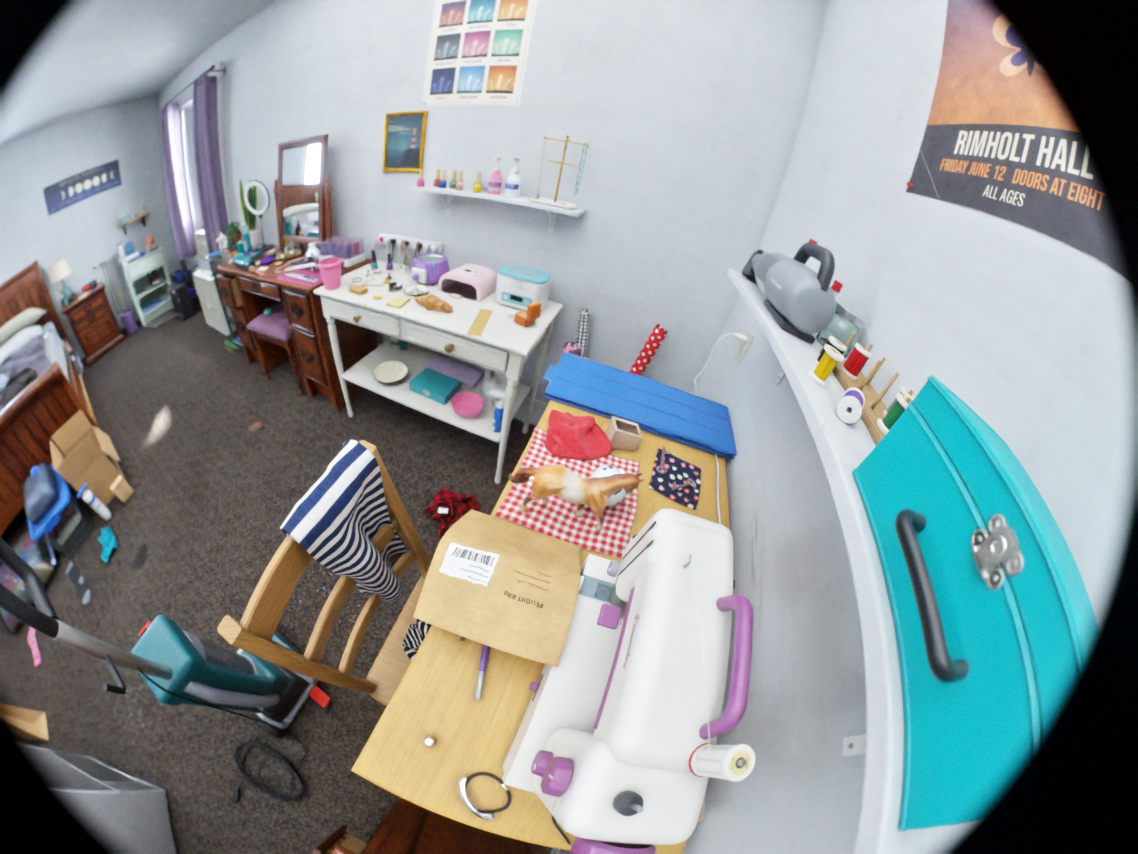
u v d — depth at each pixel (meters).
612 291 1.333
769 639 0.380
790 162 0.740
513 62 0.848
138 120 1.032
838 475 0.203
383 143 1.180
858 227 0.411
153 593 0.711
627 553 0.394
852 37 0.250
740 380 0.941
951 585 0.070
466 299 1.280
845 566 0.302
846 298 0.455
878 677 0.082
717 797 0.230
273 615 0.317
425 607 0.416
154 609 0.668
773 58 0.536
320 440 1.568
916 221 0.247
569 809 0.134
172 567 0.835
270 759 0.485
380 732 0.300
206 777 0.311
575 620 0.414
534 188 1.171
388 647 0.624
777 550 0.482
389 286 1.271
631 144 0.948
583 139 0.991
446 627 0.395
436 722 0.331
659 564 0.302
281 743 0.548
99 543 0.692
